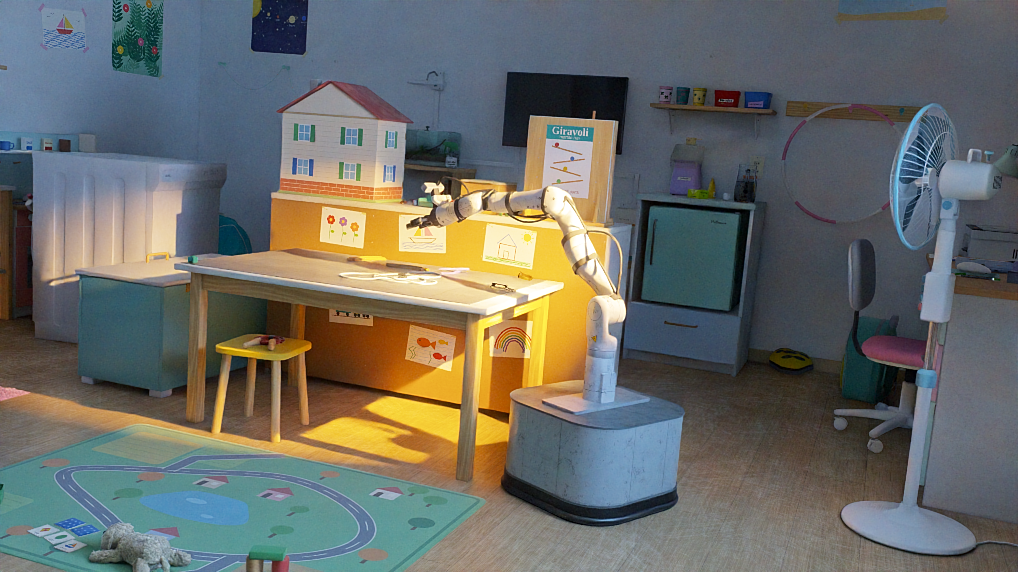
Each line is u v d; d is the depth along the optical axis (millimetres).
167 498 2740
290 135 4042
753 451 3621
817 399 4513
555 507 2832
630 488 2818
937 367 3122
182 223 4591
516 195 3186
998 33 4675
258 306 4212
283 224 4072
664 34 5265
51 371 3991
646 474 2859
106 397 3682
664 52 5275
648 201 5095
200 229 4761
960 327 3082
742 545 2729
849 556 2715
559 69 5508
